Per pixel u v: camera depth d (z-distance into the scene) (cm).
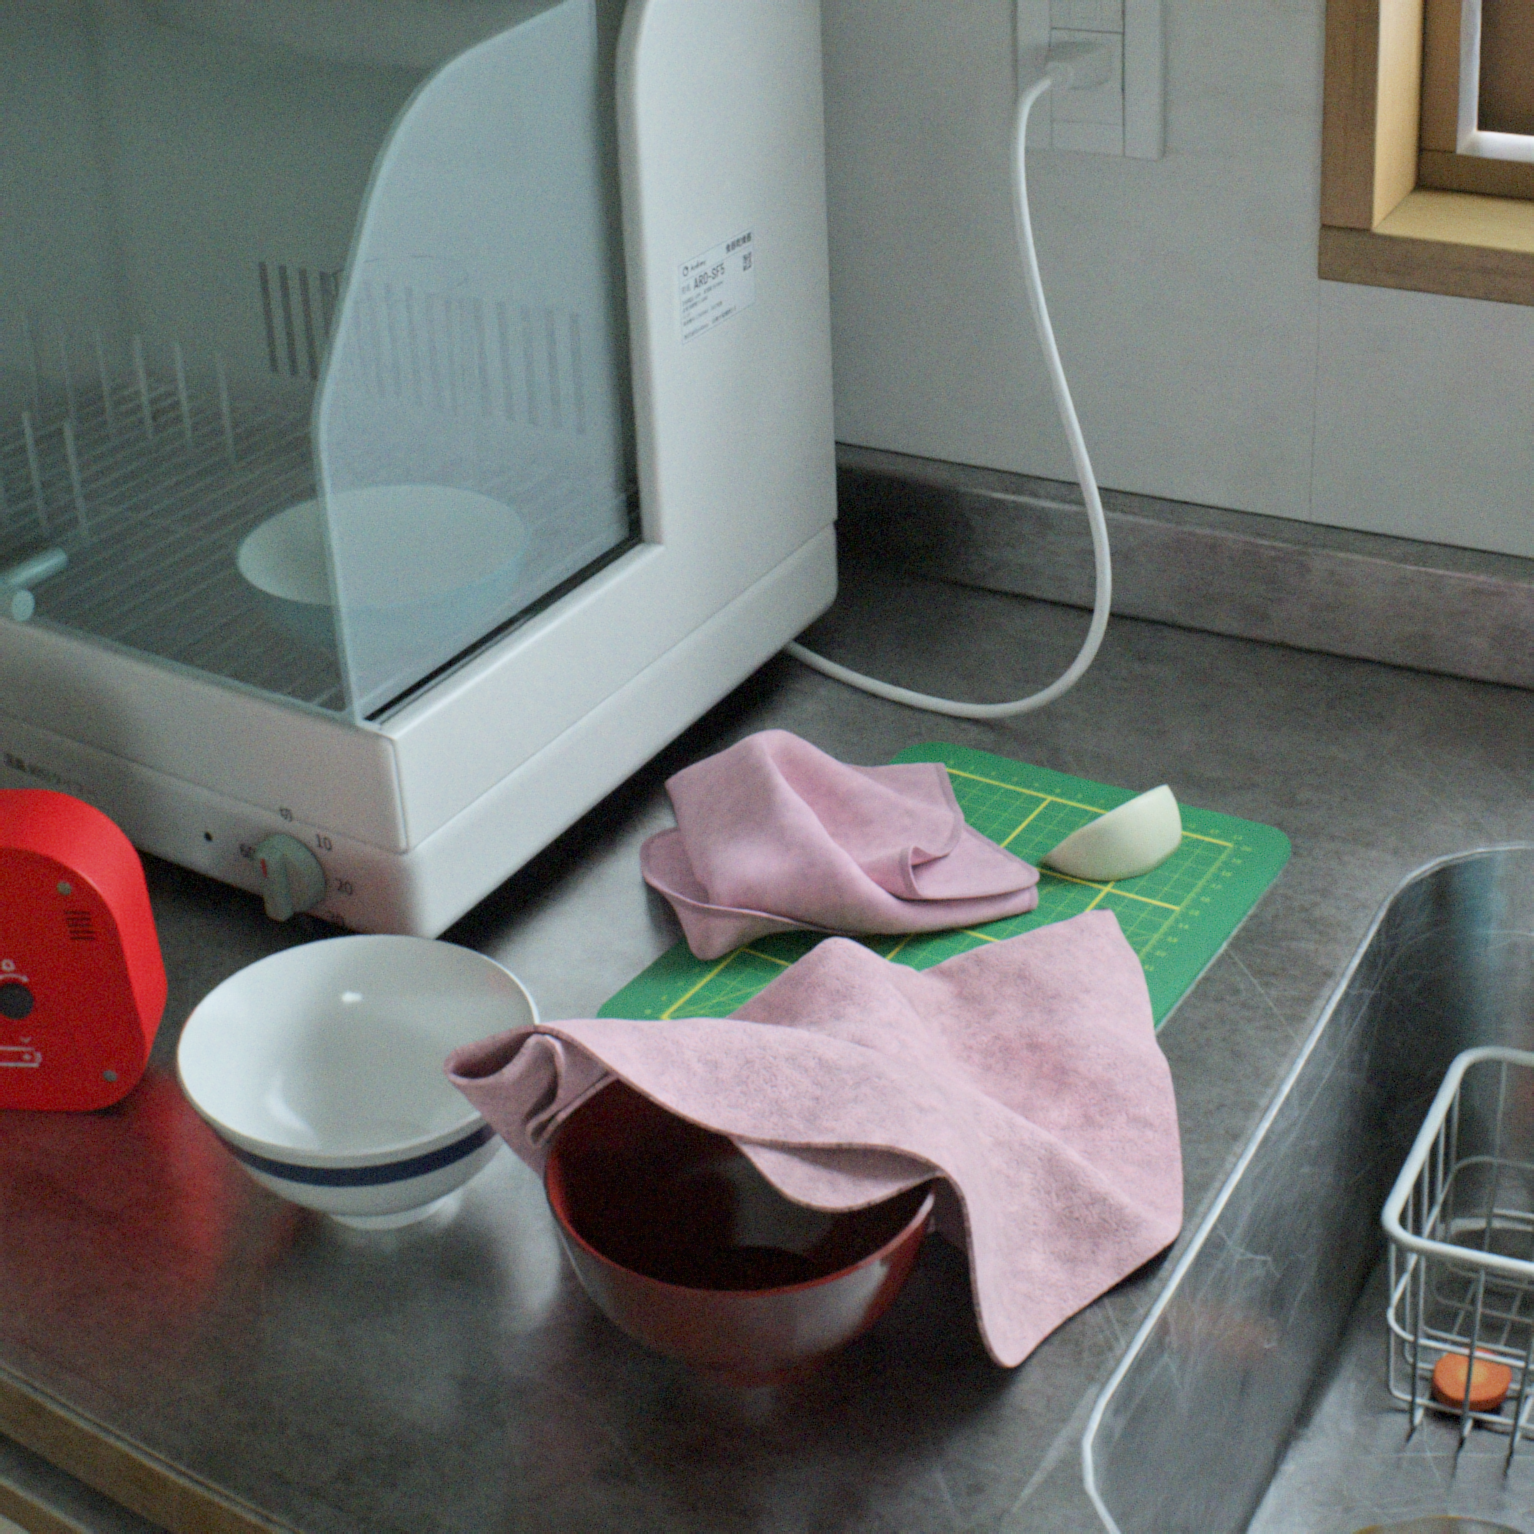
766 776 84.1
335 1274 63.6
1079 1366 60.2
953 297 108.4
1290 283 100.4
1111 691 99.7
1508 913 86.9
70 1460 57.8
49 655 83.2
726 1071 62.5
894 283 109.7
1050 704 98.7
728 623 96.0
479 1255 64.8
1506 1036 88.2
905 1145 59.3
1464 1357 80.6
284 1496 54.1
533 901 84.2
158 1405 57.5
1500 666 98.4
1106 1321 62.0
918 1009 75.0
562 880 85.6
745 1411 58.6
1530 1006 87.6
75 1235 64.4
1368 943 80.7
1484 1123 89.2
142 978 70.3
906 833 87.0
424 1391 58.9
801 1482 55.9
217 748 79.9
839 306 111.5
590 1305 62.8
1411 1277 86.9
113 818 84.2
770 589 99.1
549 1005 77.7
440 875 78.8
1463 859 86.0
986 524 108.5
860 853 86.1
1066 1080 71.3
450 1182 63.5
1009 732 96.4
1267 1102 71.7
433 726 77.8
